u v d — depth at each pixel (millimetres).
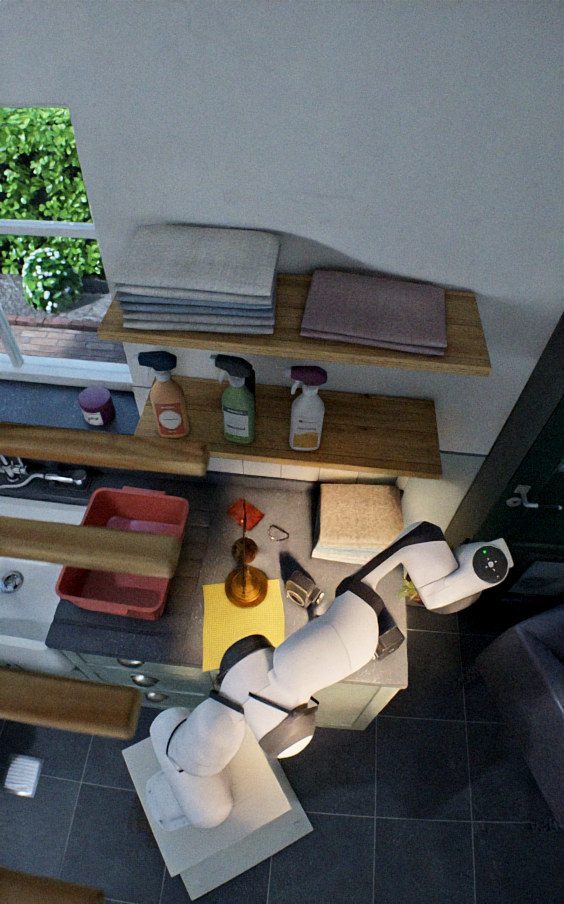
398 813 2016
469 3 785
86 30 855
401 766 2131
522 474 1730
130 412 1755
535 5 773
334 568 1710
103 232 1173
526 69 852
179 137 999
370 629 912
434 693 2329
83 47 878
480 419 1543
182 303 1017
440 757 2158
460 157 985
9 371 1792
